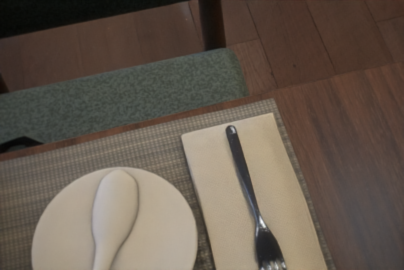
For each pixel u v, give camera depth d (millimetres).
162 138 719
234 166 688
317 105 738
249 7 1782
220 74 1104
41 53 1718
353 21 1747
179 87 1092
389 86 749
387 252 647
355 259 644
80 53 1716
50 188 691
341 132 719
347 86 750
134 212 658
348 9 1769
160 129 725
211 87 1091
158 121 732
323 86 751
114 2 1022
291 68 1673
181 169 698
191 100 1078
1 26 1007
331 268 638
